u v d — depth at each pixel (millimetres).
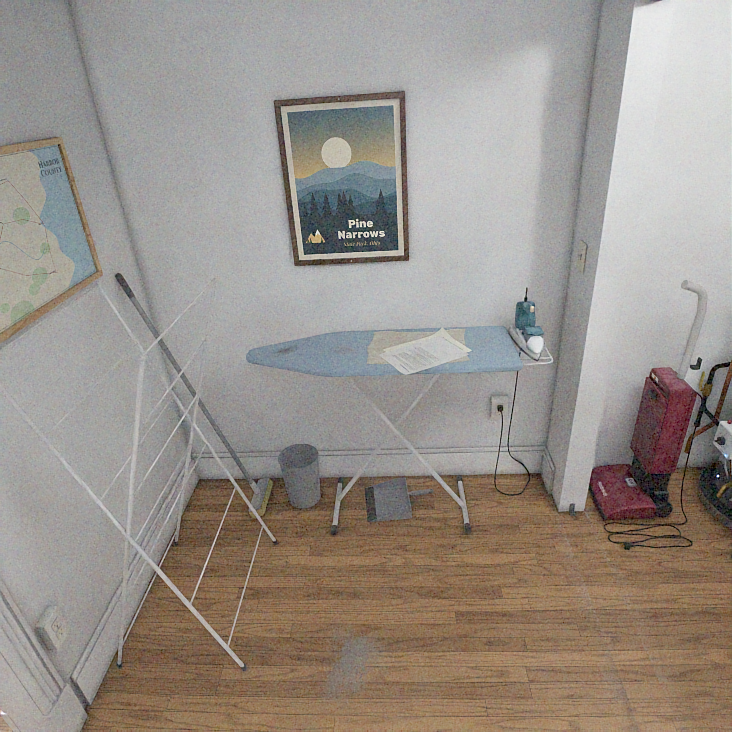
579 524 2389
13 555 1485
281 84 1915
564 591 2081
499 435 2634
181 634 2015
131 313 2211
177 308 2374
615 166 1724
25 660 1493
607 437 2612
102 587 1923
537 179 2037
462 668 1831
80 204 1834
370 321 2363
